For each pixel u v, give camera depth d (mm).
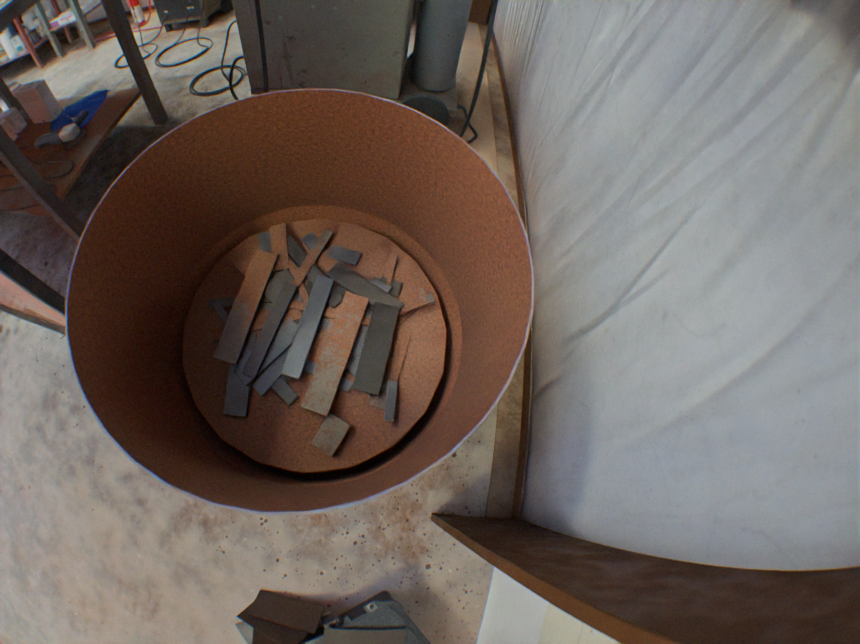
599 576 261
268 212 769
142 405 434
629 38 455
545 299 869
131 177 447
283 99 512
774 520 139
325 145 609
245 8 900
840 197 107
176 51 1668
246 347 641
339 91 499
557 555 374
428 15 947
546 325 838
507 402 895
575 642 596
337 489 427
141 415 409
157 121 1321
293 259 715
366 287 690
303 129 575
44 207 860
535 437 778
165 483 274
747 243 250
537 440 760
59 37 2147
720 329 287
